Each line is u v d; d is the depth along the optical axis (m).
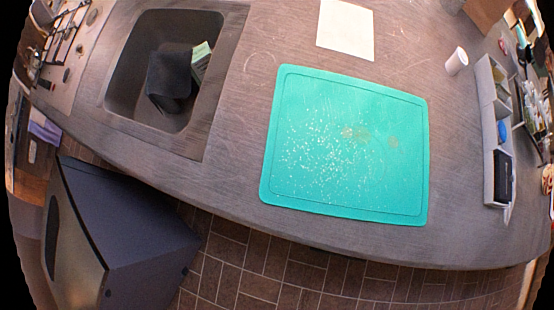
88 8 0.561
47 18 0.896
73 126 0.468
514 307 0.954
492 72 0.428
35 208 0.670
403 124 0.454
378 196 0.424
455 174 0.441
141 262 0.623
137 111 0.636
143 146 0.454
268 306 1.204
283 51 0.499
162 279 0.883
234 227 1.301
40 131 1.014
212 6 0.529
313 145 0.444
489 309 1.070
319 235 0.419
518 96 0.427
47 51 0.547
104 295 0.434
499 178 0.372
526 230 0.386
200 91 0.477
